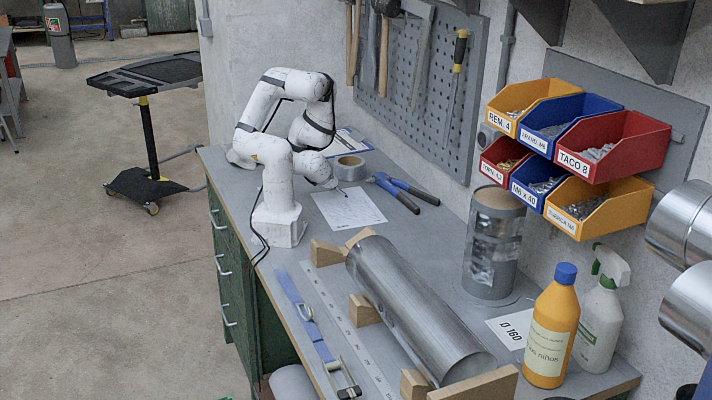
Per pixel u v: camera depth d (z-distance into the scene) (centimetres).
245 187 189.9
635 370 122.5
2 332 259.9
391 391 115.9
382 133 214.9
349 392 109.8
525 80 138.5
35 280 293.1
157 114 495.9
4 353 248.7
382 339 129.0
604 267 114.6
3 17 651.2
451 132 168.3
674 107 103.0
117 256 312.8
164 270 302.7
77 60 628.8
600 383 119.1
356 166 193.7
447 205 181.9
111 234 331.5
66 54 596.7
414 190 186.0
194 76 349.6
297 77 157.0
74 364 244.0
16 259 308.4
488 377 105.8
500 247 133.6
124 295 284.3
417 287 120.1
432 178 187.3
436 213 177.9
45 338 257.1
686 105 100.8
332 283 146.3
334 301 139.9
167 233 333.6
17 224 338.6
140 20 725.9
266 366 214.2
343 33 225.0
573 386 118.2
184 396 230.4
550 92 128.4
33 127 465.3
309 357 123.7
